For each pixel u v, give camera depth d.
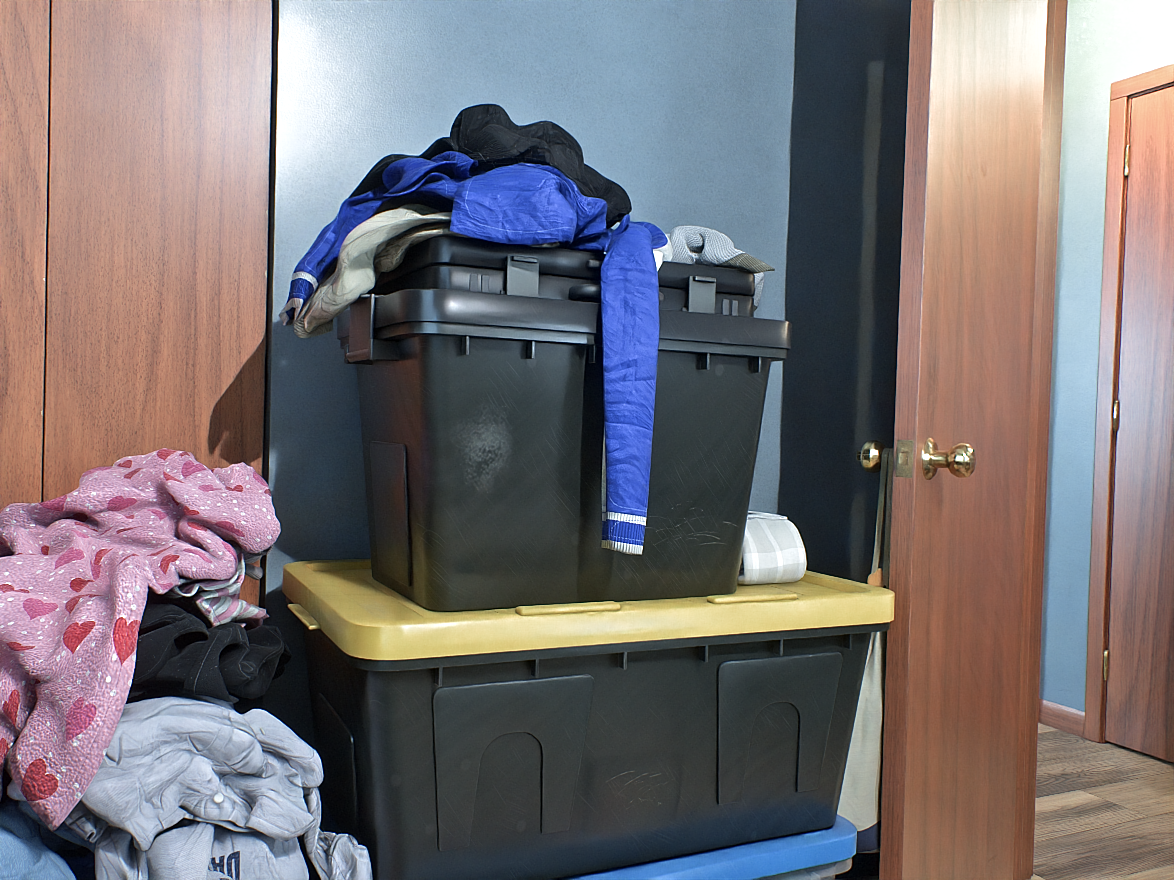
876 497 2.112
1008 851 2.086
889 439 2.123
